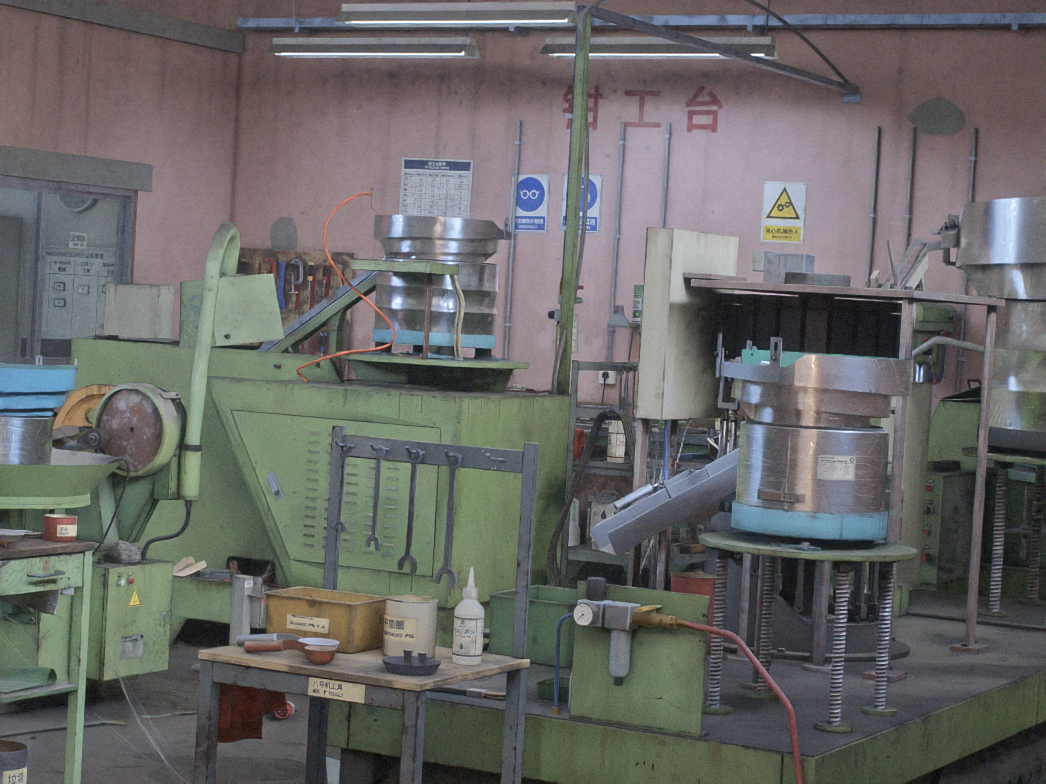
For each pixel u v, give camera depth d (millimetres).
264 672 4017
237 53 13992
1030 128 11784
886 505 5324
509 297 13155
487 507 9061
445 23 11149
